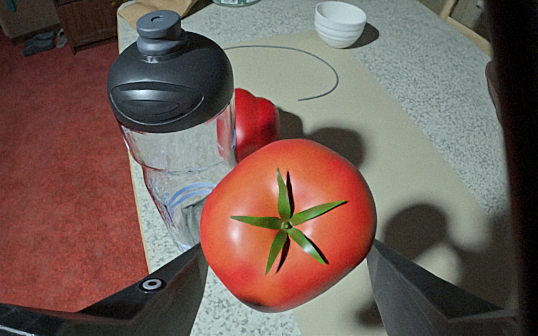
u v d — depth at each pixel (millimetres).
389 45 574
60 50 1884
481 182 376
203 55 159
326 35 523
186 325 98
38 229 1091
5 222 1097
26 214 1128
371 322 272
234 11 638
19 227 1089
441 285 76
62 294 945
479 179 379
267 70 505
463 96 488
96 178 1252
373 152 403
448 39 614
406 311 82
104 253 1052
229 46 548
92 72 1711
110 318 69
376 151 404
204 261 117
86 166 1289
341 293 291
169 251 316
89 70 1725
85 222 1124
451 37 621
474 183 375
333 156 100
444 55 568
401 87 492
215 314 278
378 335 264
